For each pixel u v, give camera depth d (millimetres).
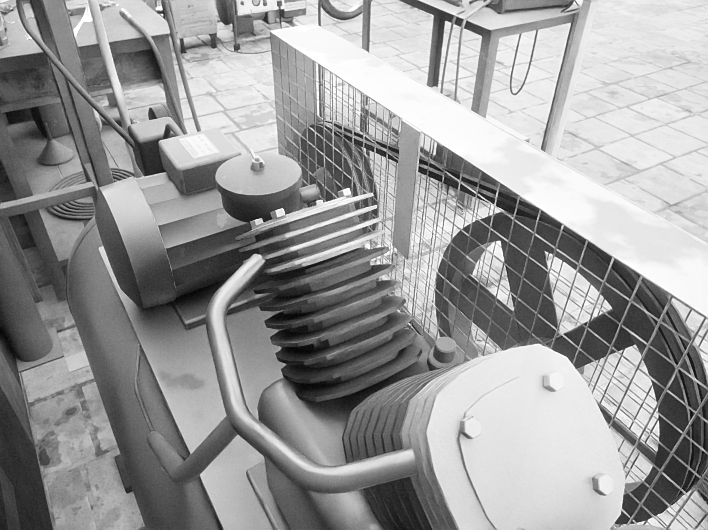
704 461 586
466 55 4115
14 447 1346
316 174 1029
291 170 680
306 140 1024
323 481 389
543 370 411
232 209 669
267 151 2977
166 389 850
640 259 527
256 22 4617
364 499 505
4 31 1630
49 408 1728
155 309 980
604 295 587
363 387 552
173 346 915
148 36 1724
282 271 568
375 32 4475
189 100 1777
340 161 992
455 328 866
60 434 1659
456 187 746
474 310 745
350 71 870
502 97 3556
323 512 511
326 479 388
